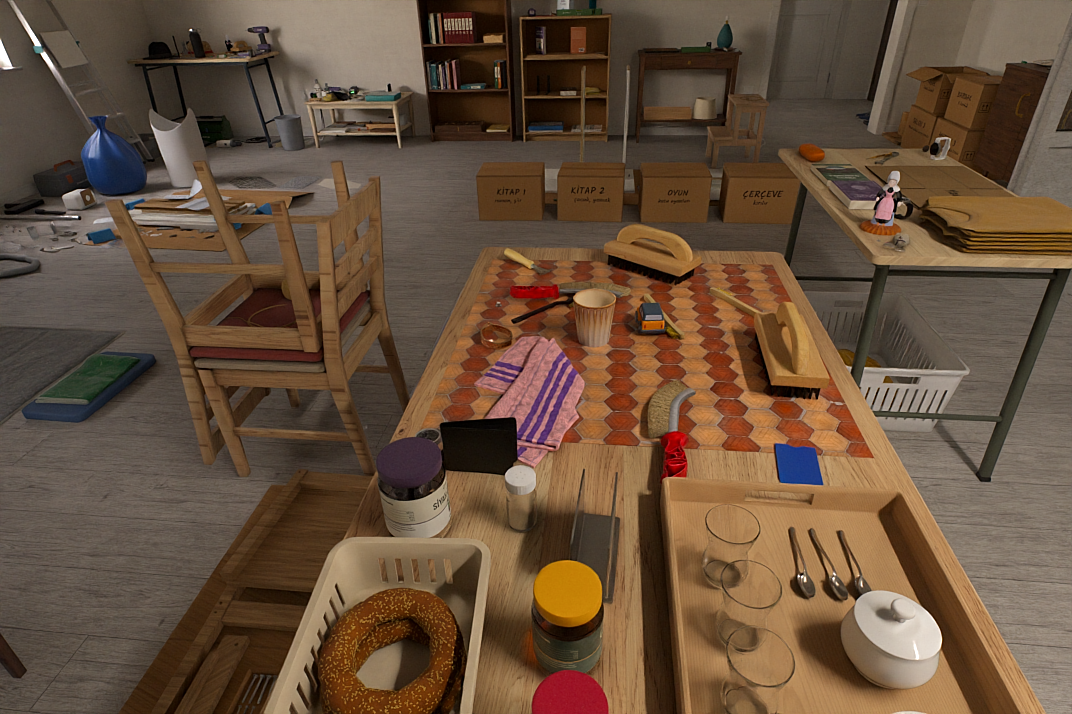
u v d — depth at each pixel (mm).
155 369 2666
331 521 1816
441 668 624
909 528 804
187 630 1583
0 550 1831
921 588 753
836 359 1202
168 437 2265
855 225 1782
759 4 5488
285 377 1838
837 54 7259
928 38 5478
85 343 2868
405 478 768
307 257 3690
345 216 1697
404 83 6165
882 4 6968
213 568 1754
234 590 1622
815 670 669
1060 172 3069
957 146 4604
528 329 1334
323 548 1721
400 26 5902
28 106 4912
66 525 1909
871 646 624
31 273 3595
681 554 806
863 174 2205
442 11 5780
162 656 1524
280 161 5651
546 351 1186
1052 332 2730
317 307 1999
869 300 1762
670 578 731
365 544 741
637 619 734
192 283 3416
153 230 4150
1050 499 1892
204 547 1820
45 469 2133
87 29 5436
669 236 1486
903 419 2151
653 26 5667
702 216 3986
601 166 4103
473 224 4099
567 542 836
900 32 5469
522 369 1187
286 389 2360
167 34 6175
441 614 676
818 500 857
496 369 1195
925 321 2294
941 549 809
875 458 960
